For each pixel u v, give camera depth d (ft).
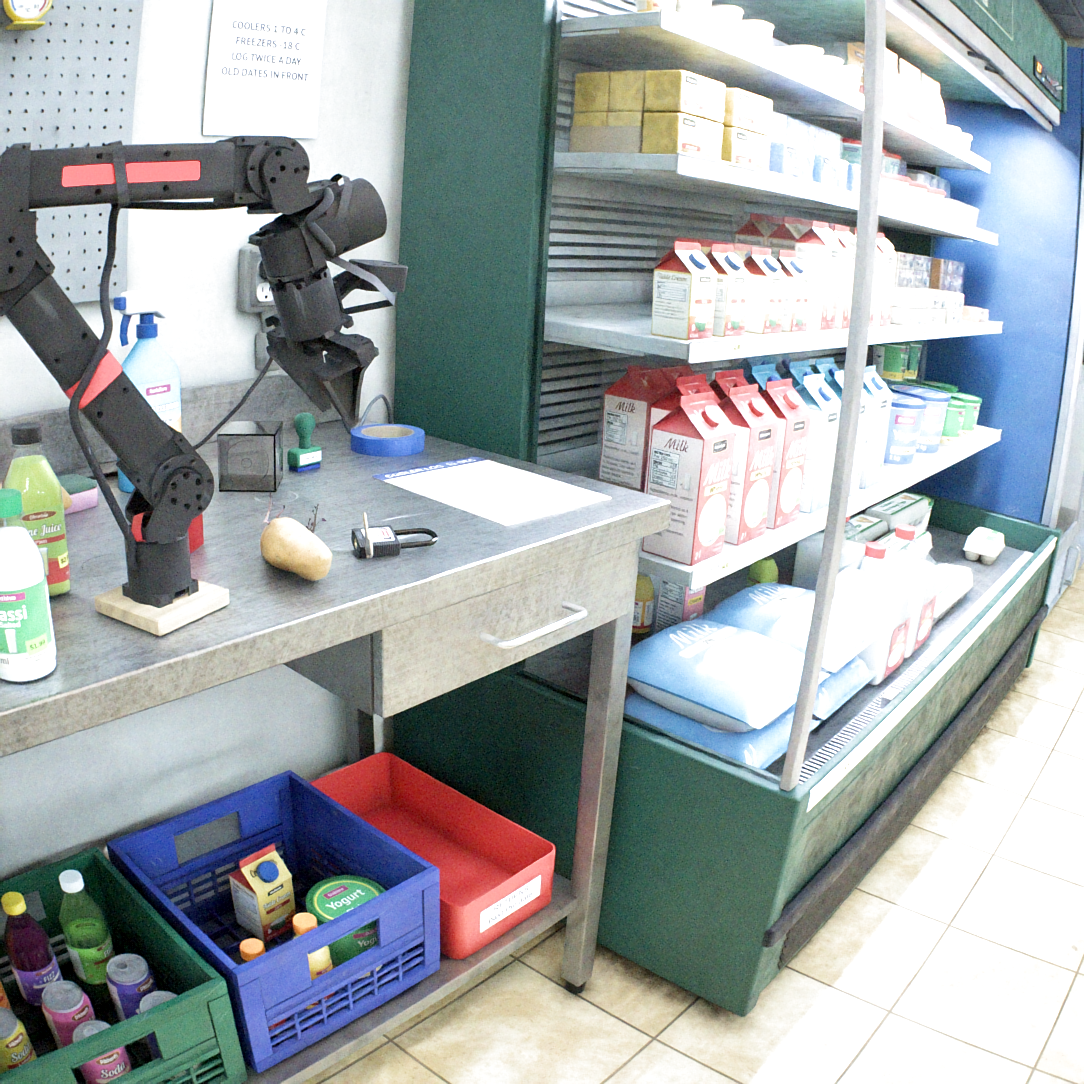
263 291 4.743
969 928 5.526
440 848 5.191
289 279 2.720
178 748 5.147
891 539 7.609
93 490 3.686
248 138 2.481
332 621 2.930
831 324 5.652
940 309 7.224
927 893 5.925
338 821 4.443
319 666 3.444
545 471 4.587
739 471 4.955
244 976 3.282
